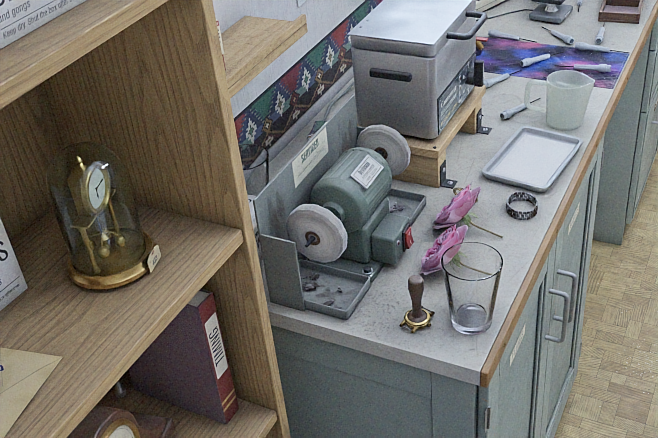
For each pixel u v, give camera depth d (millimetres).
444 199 1580
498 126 1775
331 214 1282
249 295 1174
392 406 1397
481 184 1608
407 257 1451
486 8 2250
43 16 795
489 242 1464
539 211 1523
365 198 1342
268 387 1280
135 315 983
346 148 1528
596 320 2524
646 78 2441
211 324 1190
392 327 1316
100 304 1005
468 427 1332
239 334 1237
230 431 1281
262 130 1702
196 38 953
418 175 1616
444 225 1463
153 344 1260
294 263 1308
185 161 1078
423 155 1571
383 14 1573
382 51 1509
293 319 1355
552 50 2035
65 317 992
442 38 1483
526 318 1496
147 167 1119
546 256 1454
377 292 1385
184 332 1202
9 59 740
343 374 1409
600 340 2457
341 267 1421
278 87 1724
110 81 1058
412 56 1484
